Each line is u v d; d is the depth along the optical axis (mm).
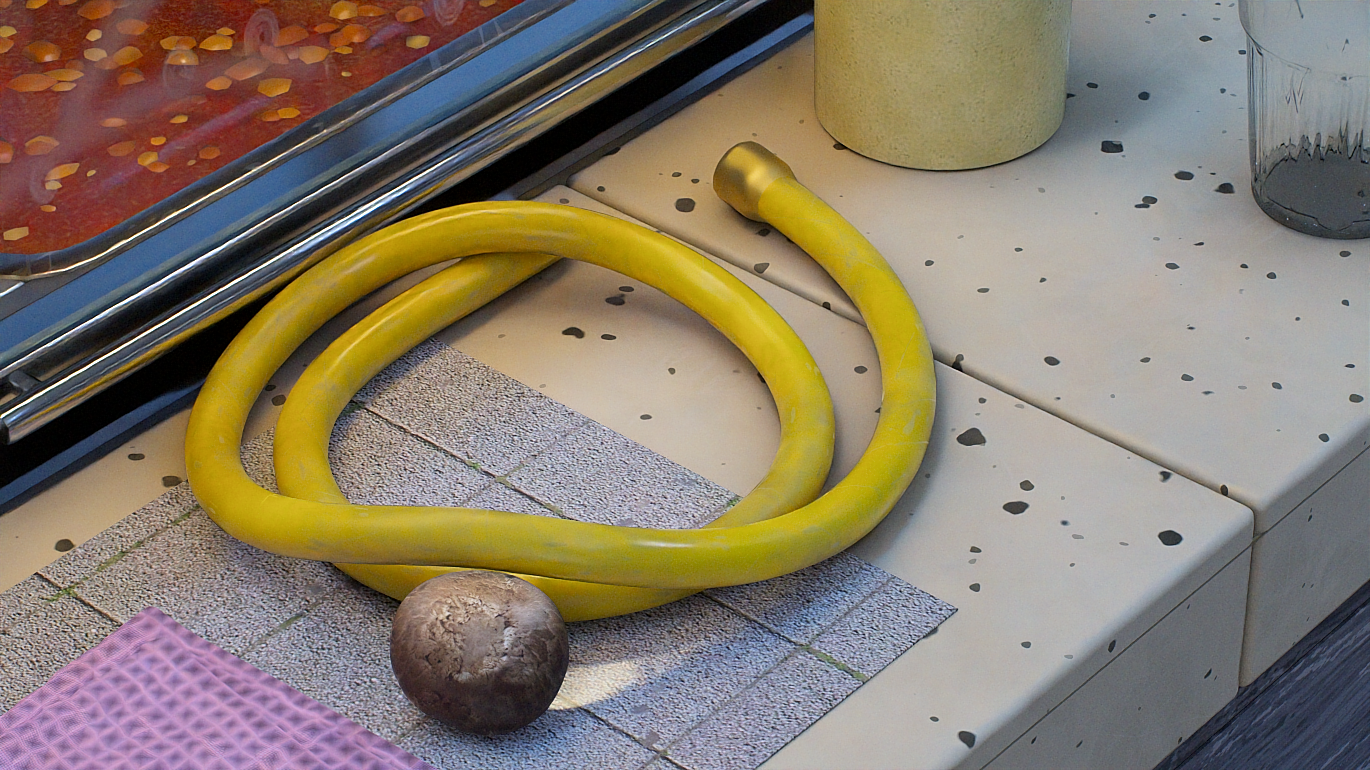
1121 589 1031
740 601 1028
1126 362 1124
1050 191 1207
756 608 1026
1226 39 1289
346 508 1003
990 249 1179
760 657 1007
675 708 990
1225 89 1260
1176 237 1183
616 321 1148
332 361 1102
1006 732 990
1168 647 1050
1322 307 1147
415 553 991
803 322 1146
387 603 1031
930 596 1029
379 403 1112
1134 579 1034
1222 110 1249
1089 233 1186
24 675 1007
